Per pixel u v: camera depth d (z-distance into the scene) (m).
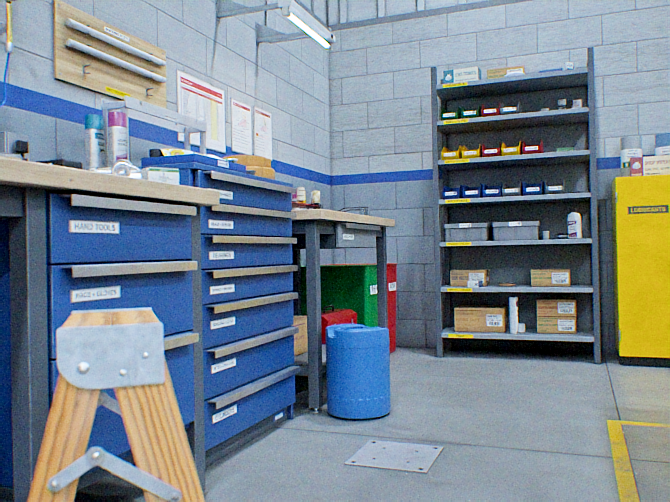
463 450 2.245
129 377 0.892
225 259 2.189
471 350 4.445
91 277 1.432
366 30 4.762
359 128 4.781
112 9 2.596
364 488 1.905
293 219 2.804
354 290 4.028
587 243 4.183
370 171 4.750
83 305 1.407
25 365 1.275
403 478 1.982
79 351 0.873
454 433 2.454
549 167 4.268
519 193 4.032
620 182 3.747
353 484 1.939
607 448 2.235
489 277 4.372
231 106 3.471
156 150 2.142
